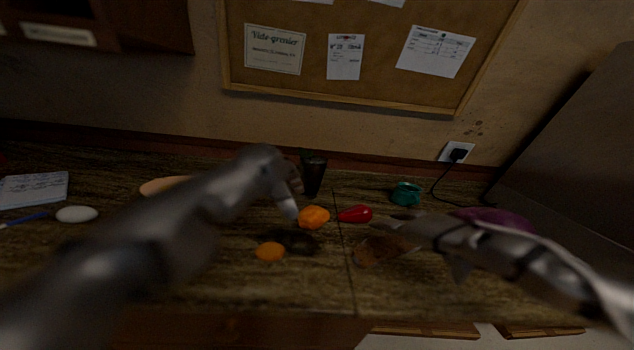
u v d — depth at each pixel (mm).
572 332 677
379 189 730
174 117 591
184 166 663
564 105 533
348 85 531
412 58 496
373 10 442
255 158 231
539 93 563
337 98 544
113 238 129
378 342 612
